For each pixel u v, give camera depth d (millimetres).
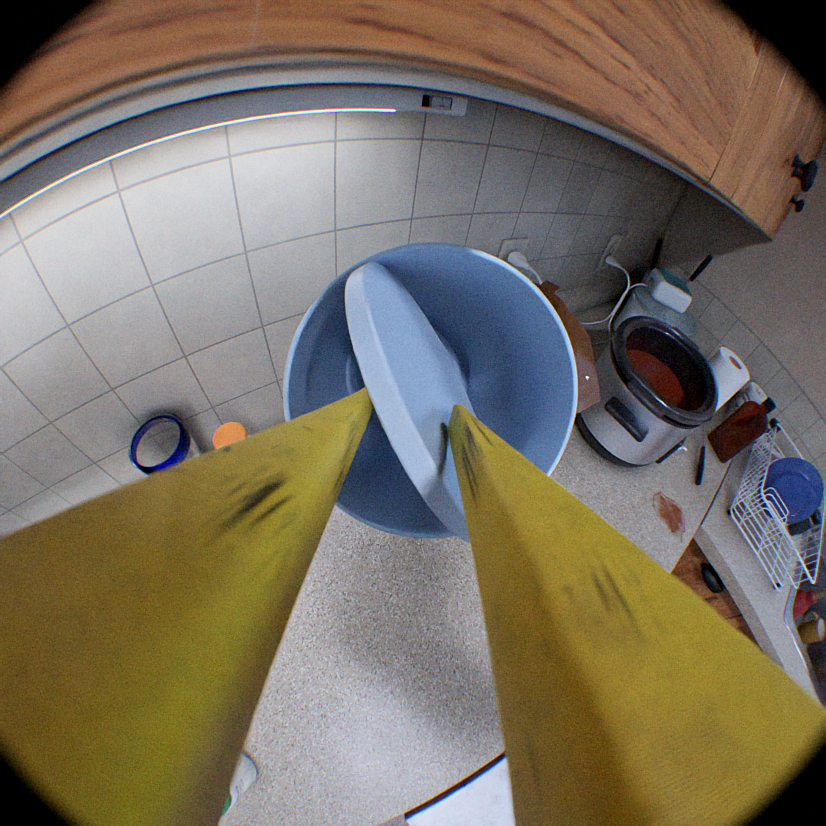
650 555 490
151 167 184
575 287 774
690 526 529
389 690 354
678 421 434
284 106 153
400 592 434
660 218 723
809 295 459
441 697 353
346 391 316
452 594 439
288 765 272
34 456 279
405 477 225
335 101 166
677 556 490
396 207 364
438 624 413
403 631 403
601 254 712
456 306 236
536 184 435
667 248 829
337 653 376
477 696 356
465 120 299
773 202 192
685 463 621
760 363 680
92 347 264
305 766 276
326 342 194
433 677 369
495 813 260
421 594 436
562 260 645
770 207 198
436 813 261
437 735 321
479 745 313
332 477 53
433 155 325
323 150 263
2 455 237
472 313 228
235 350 399
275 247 324
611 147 424
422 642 396
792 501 444
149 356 323
